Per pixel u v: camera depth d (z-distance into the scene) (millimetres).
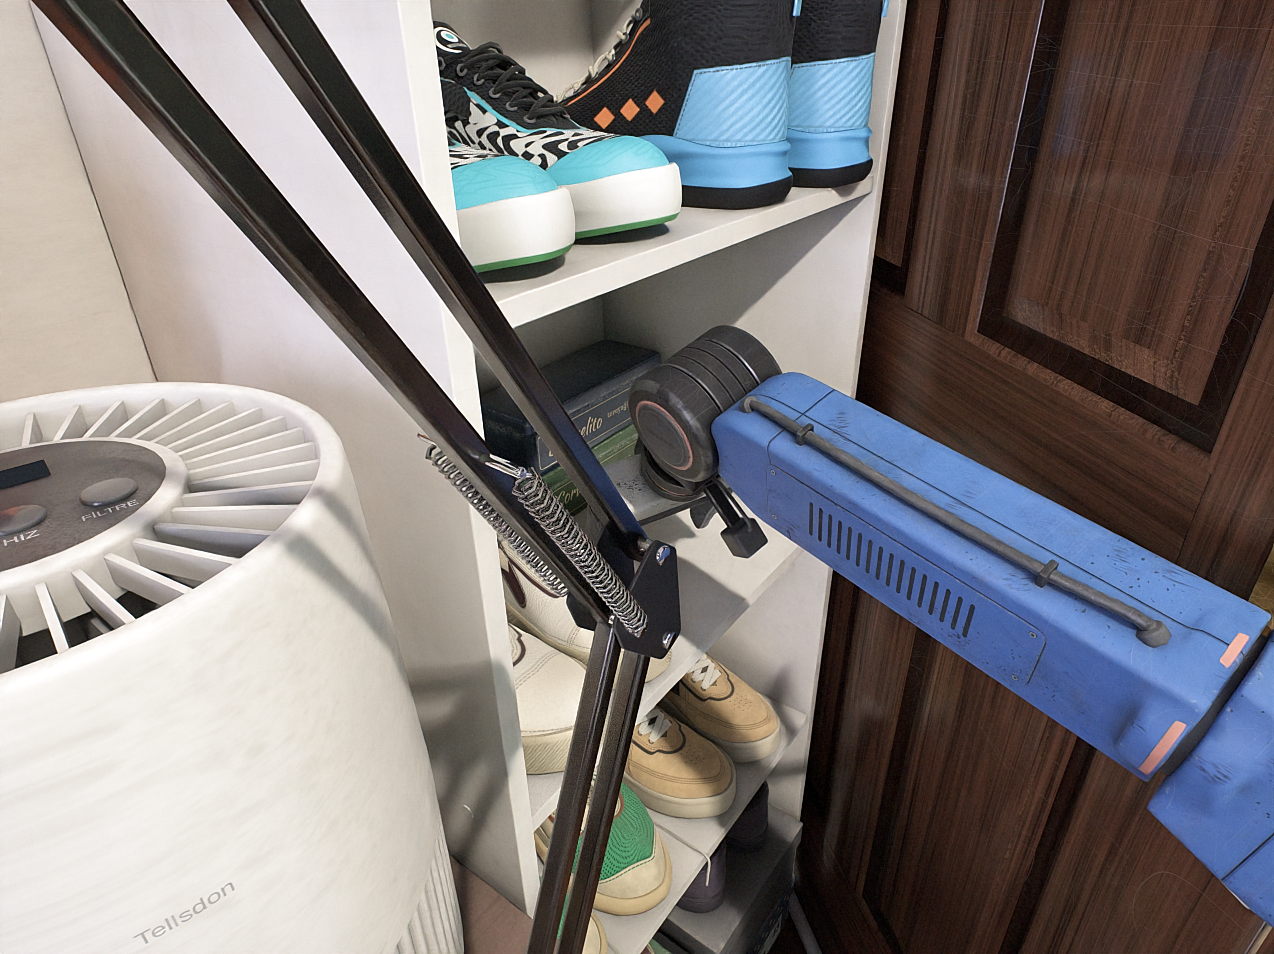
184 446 336
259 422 366
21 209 500
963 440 707
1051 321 590
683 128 569
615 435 914
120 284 558
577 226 477
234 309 470
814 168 645
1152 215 491
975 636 414
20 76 482
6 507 280
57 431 371
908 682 872
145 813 235
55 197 513
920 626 451
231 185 123
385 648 336
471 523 410
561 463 222
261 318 455
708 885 990
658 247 482
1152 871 560
